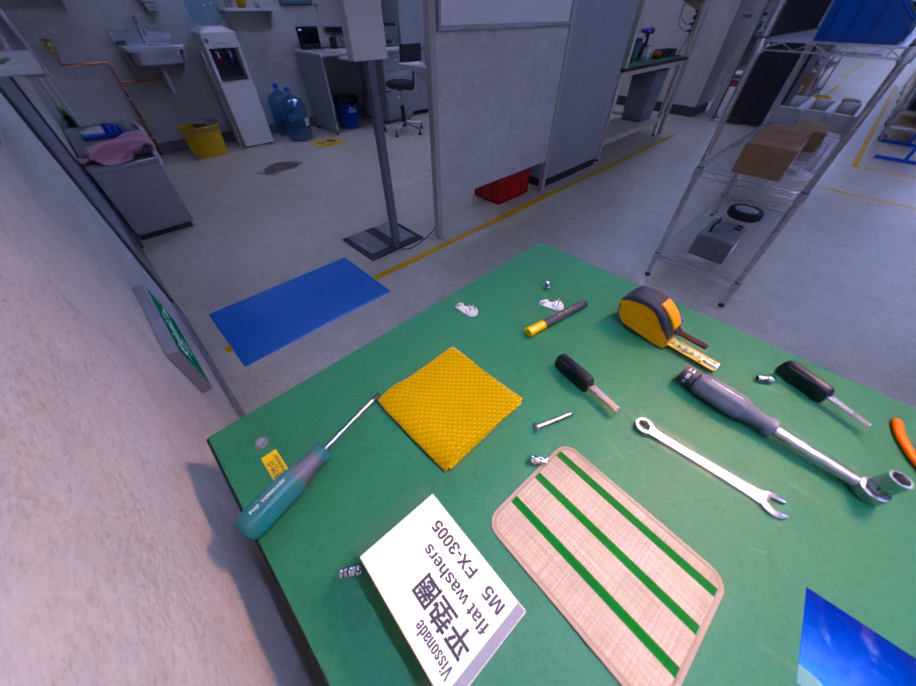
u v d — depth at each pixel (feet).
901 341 5.274
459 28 5.183
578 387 1.539
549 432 1.390
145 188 6.841
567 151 9.425
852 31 3.636
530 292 2.061
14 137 2.558
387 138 12.848
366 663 0.900
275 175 10.035
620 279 2.167
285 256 6.867
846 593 1.017
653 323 1.689
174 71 10.535
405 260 6.800
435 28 4.953
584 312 1.932
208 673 0.750
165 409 1.659
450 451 1.280
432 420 1.389
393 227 6.714
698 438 1.376
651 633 0.942
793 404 1.498
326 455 1.245
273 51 11.940
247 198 8.855
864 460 1.316
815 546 1.105
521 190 9.066
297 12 11.850
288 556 1.072
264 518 1.068
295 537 1.110
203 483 1.479
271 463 1.285
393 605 0.846
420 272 6.503
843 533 1.133
